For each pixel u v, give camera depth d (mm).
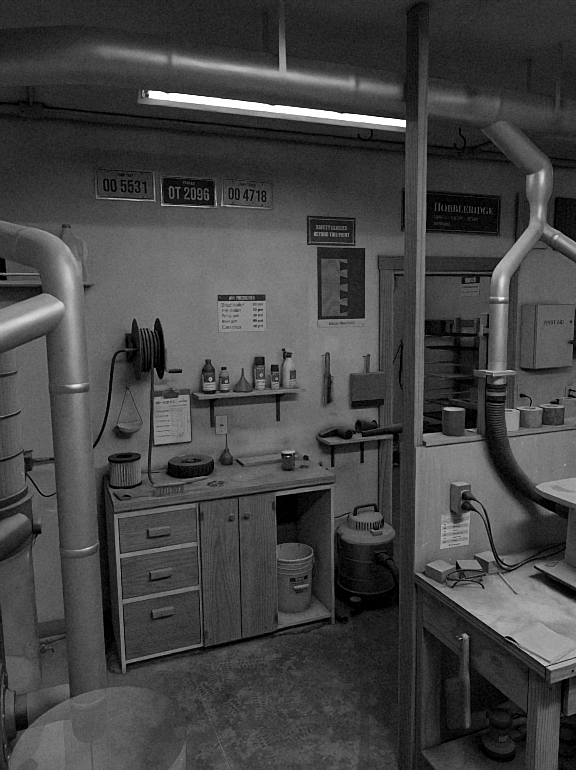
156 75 1771
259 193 3520
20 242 1562
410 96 2017
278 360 3691
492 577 2132
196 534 3072
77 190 3153
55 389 1545
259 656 3142
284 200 3587
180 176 3339
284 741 2526
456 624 1978
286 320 3681
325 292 3755
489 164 4110
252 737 2552
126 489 3052
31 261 1550
